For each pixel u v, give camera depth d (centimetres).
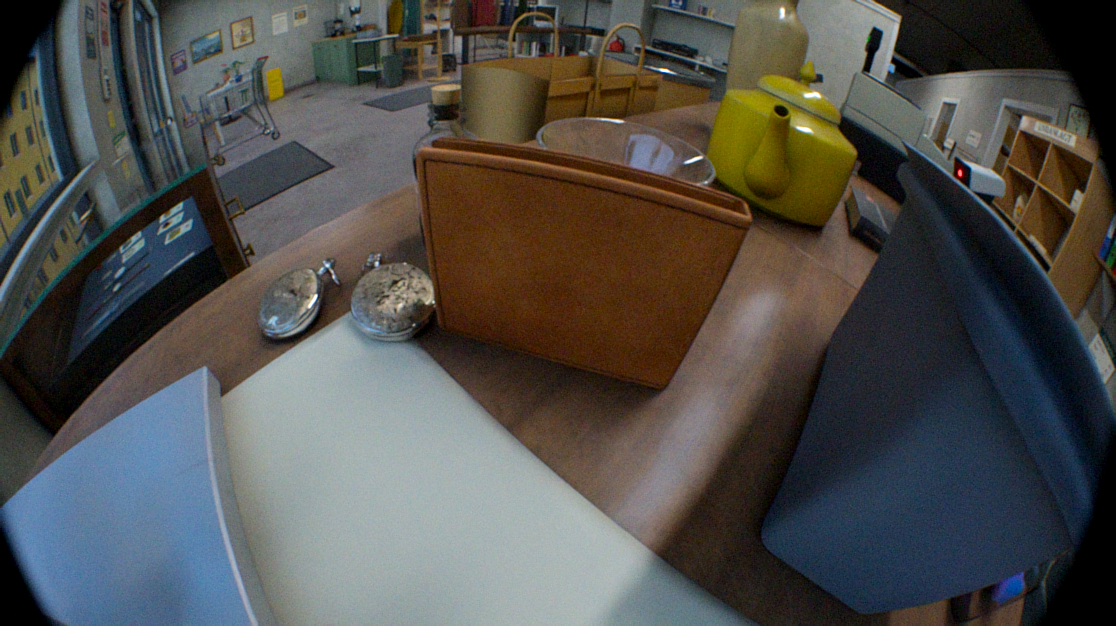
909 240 10.6
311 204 196.9
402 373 16.3
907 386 6.5
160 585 5.6
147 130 141.2
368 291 17.4
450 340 17.9
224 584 7.0
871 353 10.8
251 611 6.8
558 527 12.3
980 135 145.7
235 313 17.5
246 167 245.1
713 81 123.7
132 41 80.3
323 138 282.9
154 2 130.3
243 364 15.3
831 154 24.3
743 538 12.0
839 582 8.6
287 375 15.3
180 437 10.2
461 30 145.2
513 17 506.1
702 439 15.2
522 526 12.2
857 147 53.7
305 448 13.0
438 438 14.3
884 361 9.2
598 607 10.2
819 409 14.1
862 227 31.2
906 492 5.3
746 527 12.3
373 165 235.6
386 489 12.5
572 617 9.9
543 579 10.9
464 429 14.7
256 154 267.7
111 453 8.0
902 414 6.1
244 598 7.0
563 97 39.0
